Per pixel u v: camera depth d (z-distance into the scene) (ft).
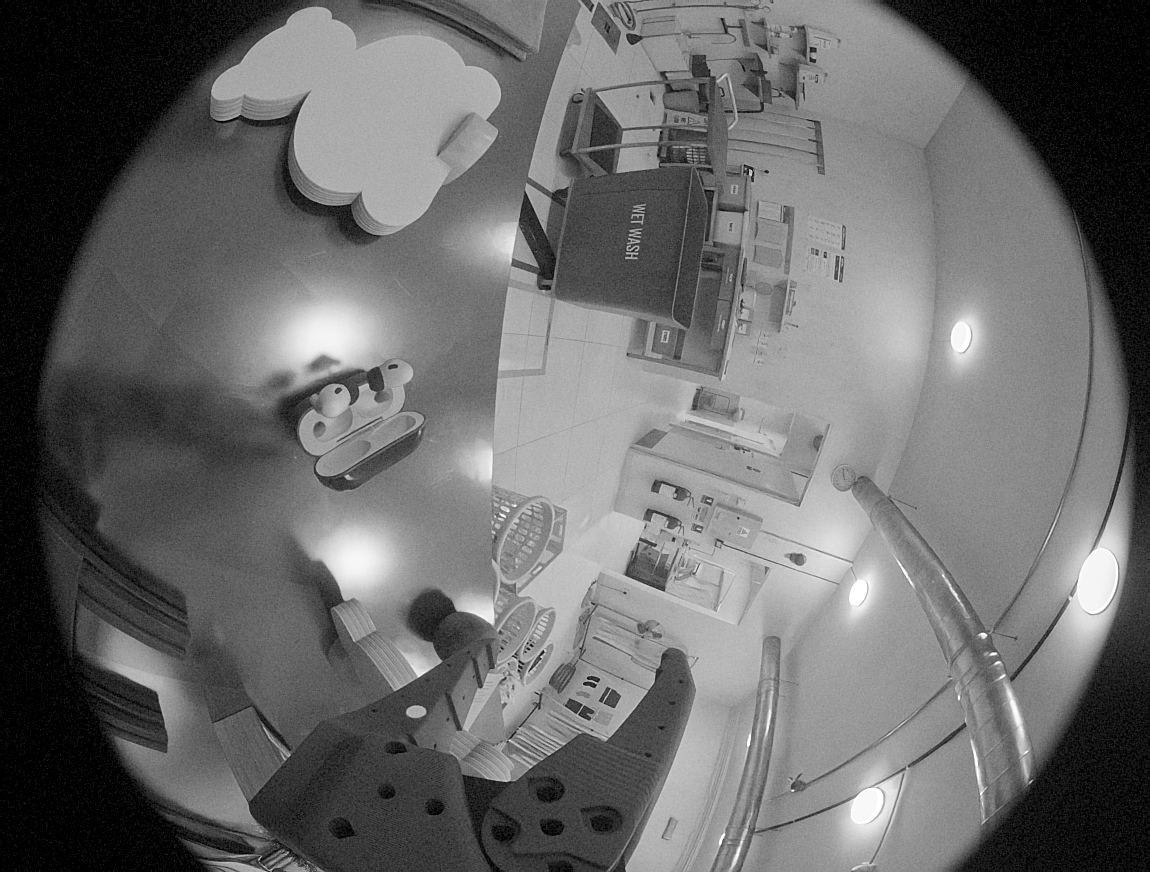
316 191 0.214
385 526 0.625
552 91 2.652
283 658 0.386
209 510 0.251
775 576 10.324
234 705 0.236
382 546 0.627
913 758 1.682
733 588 22.835
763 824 4.056
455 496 0.817
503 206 0.591
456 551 0.880
